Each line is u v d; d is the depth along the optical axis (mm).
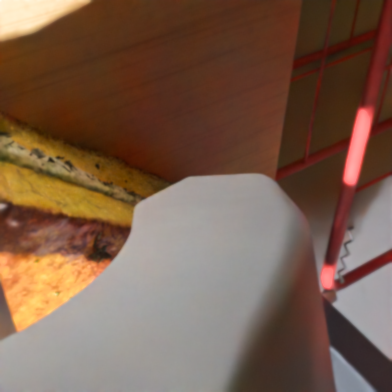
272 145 306
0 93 219
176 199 135
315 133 684
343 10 835
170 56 248
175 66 252
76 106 237
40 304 203
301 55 770
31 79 222
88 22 222
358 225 606
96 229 199
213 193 136
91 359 84
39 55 219
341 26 812
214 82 267
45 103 230
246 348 81
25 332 92
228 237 107
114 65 237
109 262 209
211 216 119
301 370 94
